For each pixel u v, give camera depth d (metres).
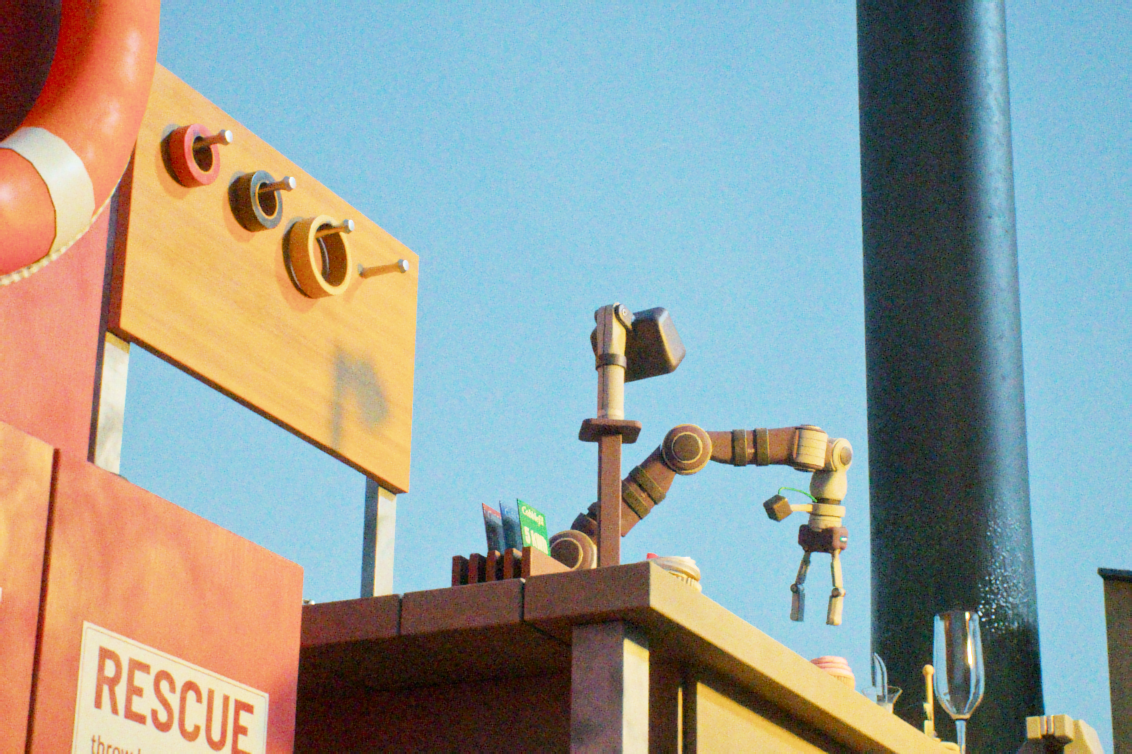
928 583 5.908
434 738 2.268
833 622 2.947
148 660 1.811
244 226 2.605
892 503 6.045
